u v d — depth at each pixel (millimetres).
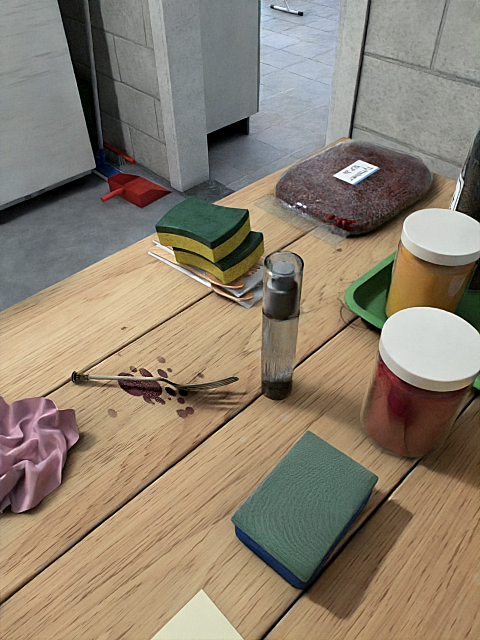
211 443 434
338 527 347
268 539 342
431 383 346
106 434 441
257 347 511
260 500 361
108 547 373
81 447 432
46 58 1960
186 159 2308
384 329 377
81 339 522
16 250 2091
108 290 576
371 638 330
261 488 368
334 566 361
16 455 407
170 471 415
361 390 472
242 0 2344
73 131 2190
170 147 2271
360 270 596
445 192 716
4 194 2120
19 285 1934
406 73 1315
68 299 566
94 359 503
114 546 373
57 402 466
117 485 407
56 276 1969
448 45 1206
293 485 369
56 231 2184
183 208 572
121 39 2157
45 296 570
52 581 357
